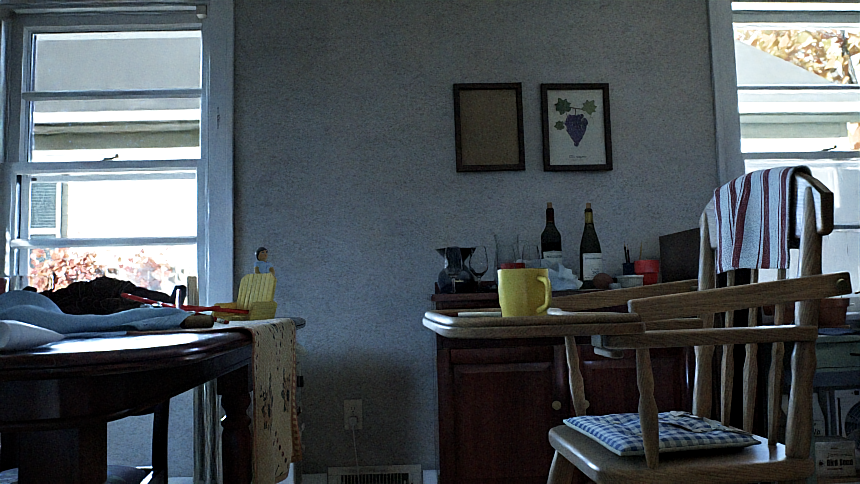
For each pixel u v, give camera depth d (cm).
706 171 271.2
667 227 268.7
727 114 271.7
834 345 232.6
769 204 102.6
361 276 262.5
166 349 63.2
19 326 59.0
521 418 213.4
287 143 265.6
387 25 271.0
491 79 270.8
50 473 64.1
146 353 61.1
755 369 105.2
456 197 266.4
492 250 265.3
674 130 272.0
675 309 83.8
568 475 114.1
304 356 259.2
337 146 266.2
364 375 259.5
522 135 266.1
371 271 262.8
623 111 271.9
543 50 272.6
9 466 144.7
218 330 86.9
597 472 90.0
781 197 99.2
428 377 260.3
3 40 266.2
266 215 263.0
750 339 88.3
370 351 260.3
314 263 262.2
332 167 265.5
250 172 264.1
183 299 159.6
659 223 268.7
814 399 254.2
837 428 249.2
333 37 269.7
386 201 265.2
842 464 231.8
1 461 144.4
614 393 215.2
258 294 134.3
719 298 84.4
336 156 265.9
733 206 112.8
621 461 91.8
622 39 274.3
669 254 252.5
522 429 213.2
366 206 264.8
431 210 265.6
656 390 215.8
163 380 79.7
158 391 78.0
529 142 269.3
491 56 271.6
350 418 255.6
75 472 64.3
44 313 79.9
